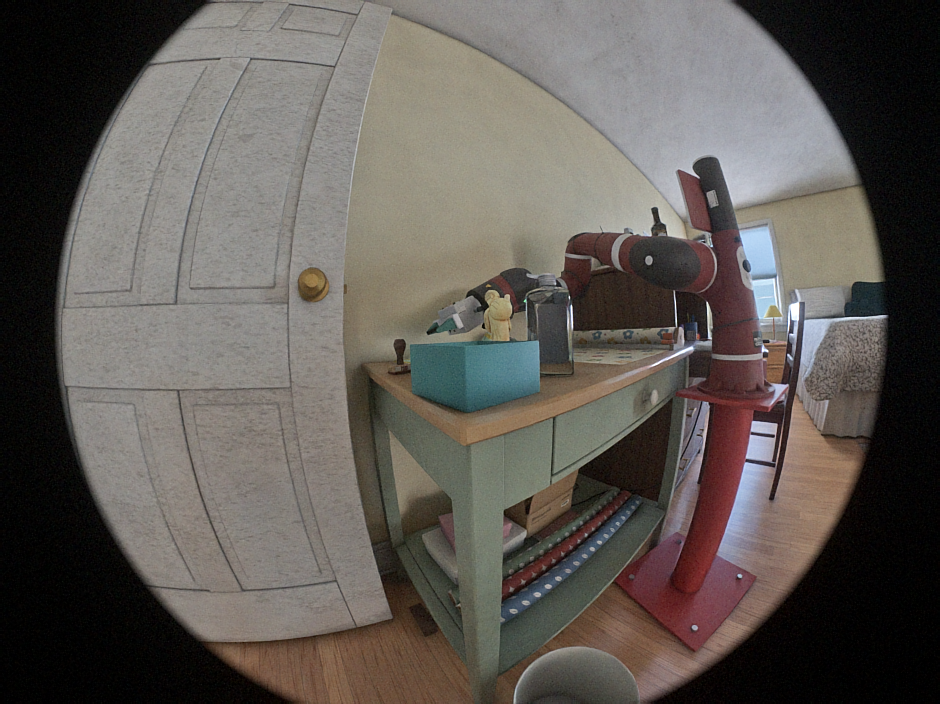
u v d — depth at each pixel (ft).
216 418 1.092
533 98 3.953
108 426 0.620
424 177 2.673
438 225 2.751
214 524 0.956
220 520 0.988
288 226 1.393
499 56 3.433
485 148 3.184
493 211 3.184
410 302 2.549
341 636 1.169
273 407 1.298
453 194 2.871
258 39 1.036
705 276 1.512
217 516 0.983
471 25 2.742
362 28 1.531
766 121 2.970
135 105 0.570
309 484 1.348
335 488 1.433
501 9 2.407
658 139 5.166
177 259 0.979
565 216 4.040
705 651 0.591
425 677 0.904
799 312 1.823
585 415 1.043
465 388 0.733
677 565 1.460
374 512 2.181
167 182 0.881
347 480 1.482
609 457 3.071
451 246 2.829
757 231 7.115
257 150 1.227
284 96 1.275
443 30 2.823
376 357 2.340
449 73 2.918
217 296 1.152
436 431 0.955
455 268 2.845
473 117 3.106
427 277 2.659
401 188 2.524
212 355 1.108
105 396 0.641
